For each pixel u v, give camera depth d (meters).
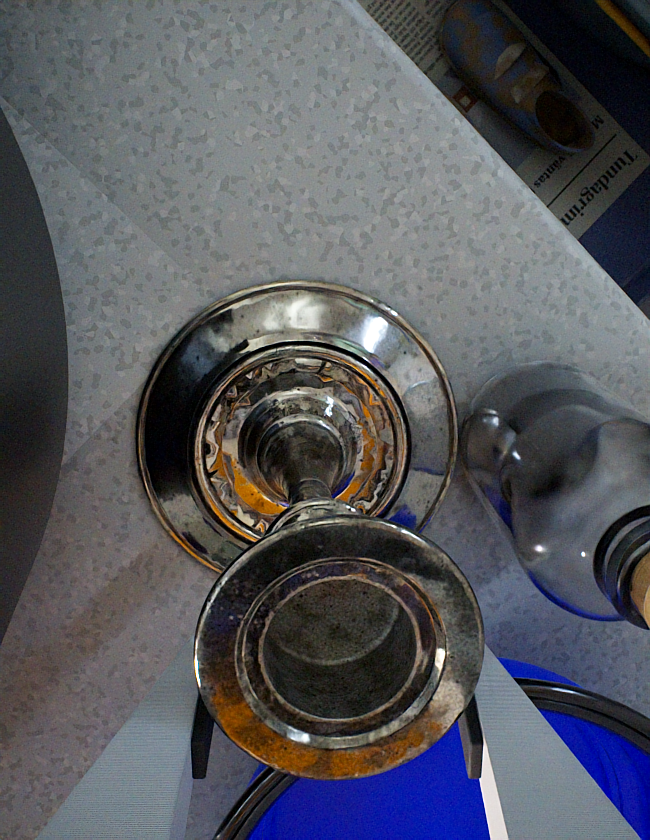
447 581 0.165
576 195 1.065
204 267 0.263
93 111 0.252
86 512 0.277
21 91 0.249
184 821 0.162
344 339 0.263
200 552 0.279
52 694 0.289
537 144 1.038
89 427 0.271
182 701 0.178
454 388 0.276
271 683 0.169
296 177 0.259
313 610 0.186
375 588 0.185
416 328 0.270
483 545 0.288
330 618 0.186
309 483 0.231
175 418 0.266
